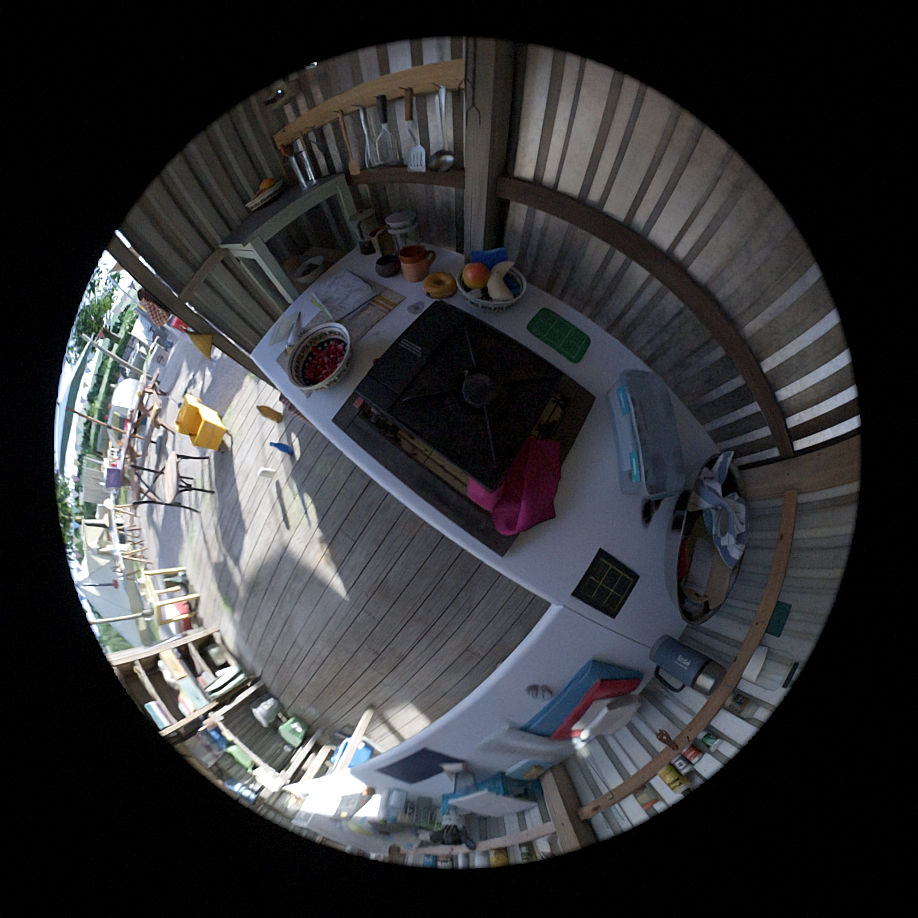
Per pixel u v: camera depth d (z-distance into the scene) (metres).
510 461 0.408
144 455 1.030
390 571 1.298
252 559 1.287
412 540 1.336
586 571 0.455
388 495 1.389
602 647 0.409
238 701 0.565
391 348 0.452
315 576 1.282
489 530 0.462
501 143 0.217
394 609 1.247
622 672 0.360
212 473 1.424
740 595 0.255
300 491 1.395
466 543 0.479
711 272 0.200
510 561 0.469
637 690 0.351
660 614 0.413
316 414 0.539
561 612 0.440
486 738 0.345
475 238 0.520
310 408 0.543
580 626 0.429
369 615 1.236
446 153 0.277
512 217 0.455
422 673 1.145
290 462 1.435
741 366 0.265
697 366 0.440
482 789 0.223
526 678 0.403
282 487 1.400
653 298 0.411
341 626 1.212
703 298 0.254
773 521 0.234
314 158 0.321
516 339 0.571
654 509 0.478
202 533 1.307
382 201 0.564
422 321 0.465
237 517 1.351
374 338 0.579
